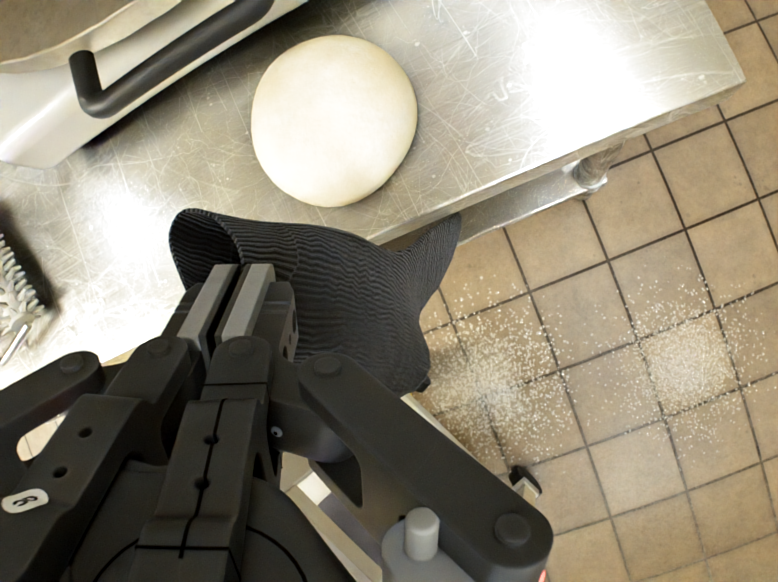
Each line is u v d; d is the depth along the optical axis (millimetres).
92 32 279
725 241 931
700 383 956
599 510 1020
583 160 687
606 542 1018
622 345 996
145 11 279
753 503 932
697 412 960
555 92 333
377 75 321
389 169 346
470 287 1071
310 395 103
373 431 93
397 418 96
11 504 68
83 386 105
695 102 311
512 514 76
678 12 307
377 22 362
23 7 292
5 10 298
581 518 1031
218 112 400
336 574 72
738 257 925
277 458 114
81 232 443
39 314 463
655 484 987
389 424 95
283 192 388
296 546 75
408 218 364
